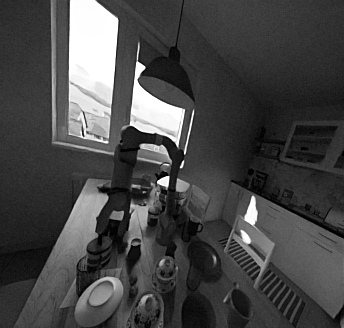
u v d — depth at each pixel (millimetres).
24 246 1124
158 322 338
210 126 1962
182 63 1545
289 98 2112
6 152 927
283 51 1365
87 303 315
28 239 1132
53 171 1099
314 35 1131
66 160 1126
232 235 1156
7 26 791
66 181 1167
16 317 501
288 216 1836
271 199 2011
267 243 903
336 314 1514
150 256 593
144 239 676
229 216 2725
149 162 1534
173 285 487
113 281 377
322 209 1922
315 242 1557
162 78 514
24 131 947
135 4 1093
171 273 468
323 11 962
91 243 478
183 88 556
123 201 392
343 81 1482
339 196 1789
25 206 1062
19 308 524
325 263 1497
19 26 814
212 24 1330
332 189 1851
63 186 1165
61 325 328
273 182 2527
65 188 1178
